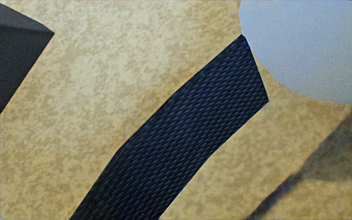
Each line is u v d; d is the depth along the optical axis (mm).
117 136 191
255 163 173
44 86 209
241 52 136
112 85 201
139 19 211
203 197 173
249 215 166
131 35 208
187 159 142
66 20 221
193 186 175
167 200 142
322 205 162
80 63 209
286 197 166
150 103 193
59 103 204
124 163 129
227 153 177
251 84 143
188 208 173
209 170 176
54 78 209
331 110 174
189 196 174
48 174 192
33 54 73
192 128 139
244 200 169
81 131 196
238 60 137
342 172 164
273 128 177
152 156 134
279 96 181
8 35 59
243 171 173
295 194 165
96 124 195
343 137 169
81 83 205
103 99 199
